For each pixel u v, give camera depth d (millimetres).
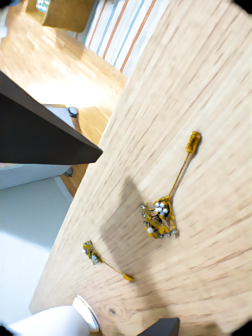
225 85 63
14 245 1118
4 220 1200
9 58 2204
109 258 143
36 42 1548
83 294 205
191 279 90
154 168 94
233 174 67
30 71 1746
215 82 65
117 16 847
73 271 209
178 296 99
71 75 1239
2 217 1207
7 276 972
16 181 1106
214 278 81
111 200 126
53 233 1301
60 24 929
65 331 164
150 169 96
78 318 185
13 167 849
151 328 59
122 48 872
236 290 73
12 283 959
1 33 2092
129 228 118
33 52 1626
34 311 706
